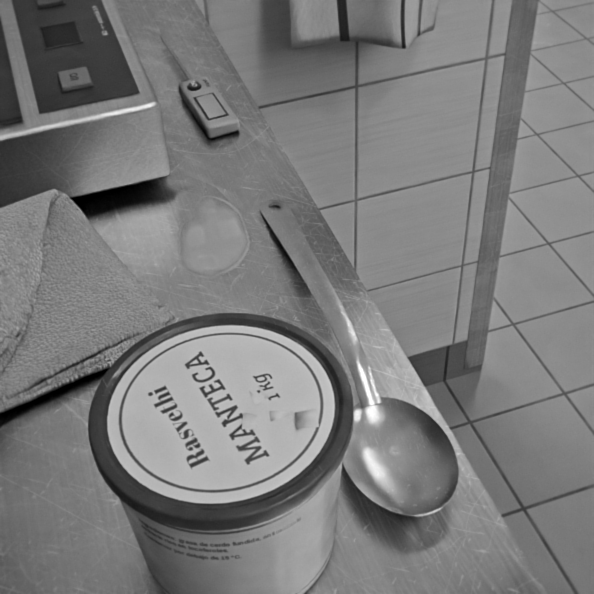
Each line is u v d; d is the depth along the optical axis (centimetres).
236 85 88.3
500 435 166.4
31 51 77.6
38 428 57.9
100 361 61.0
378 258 148.8
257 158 79.0
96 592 49.3
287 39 117.3
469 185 144.7
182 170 78.1
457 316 165.1
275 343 47.2
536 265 200.1
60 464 55.7
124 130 71.1
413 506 50.9
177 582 45.9
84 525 52.4
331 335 62.8
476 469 161.2
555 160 228.8
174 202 74.8
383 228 144.7
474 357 174.7
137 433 43.2
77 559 50.8
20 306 60.7
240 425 43.3
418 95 129.9
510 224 211.0
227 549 42.0
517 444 164.8
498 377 176.7
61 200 65.7
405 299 157.5
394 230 145.8
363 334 62.7
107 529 52.2
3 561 51.0
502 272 198.9
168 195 75.6
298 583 47.1
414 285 155.9
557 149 232.2
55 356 60.3
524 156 230.7
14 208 64.0
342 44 120.4
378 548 50.5
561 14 286.3
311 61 120.5
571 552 148.3
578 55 266.9
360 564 49.8
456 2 121.8
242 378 45.5
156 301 64.5
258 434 42.8
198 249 70.2
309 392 44.6
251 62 117.7
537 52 269.3
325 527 46.0
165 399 44.7
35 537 52.0
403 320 161.0
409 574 49.2
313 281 63.7
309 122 126.8
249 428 43.1
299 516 42.3
